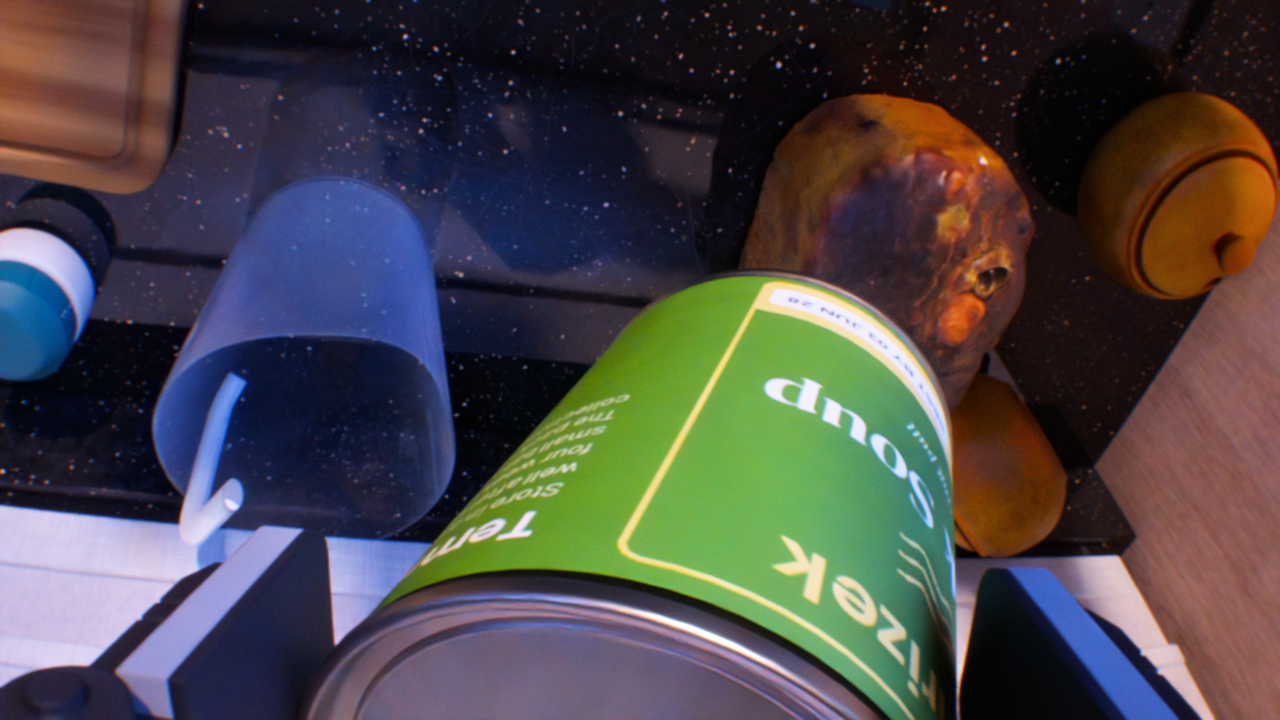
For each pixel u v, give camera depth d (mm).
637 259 489
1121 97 466
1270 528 509
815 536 98
